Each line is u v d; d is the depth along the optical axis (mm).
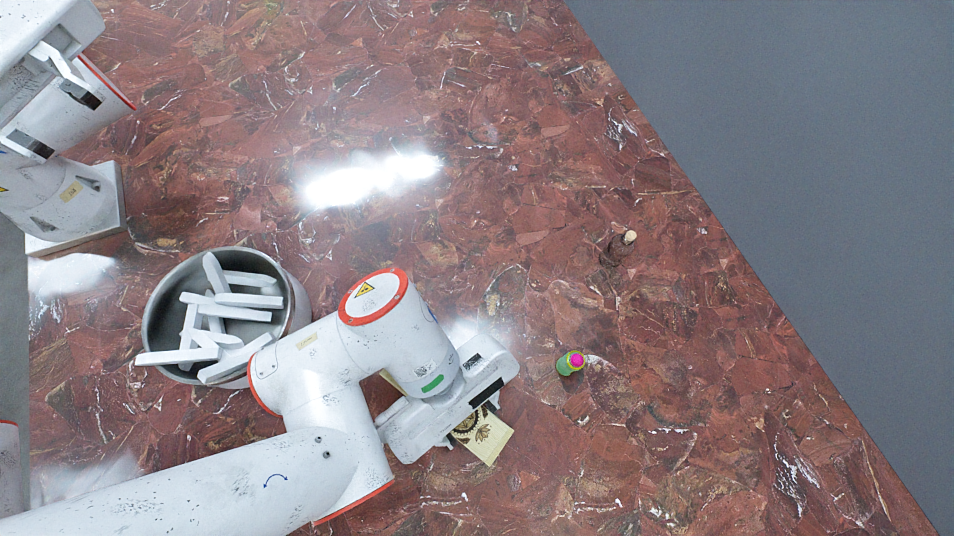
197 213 682
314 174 718
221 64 808
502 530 524
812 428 582
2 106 293
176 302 577
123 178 704
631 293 651
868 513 544
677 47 658
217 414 566
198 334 534
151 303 538
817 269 566
